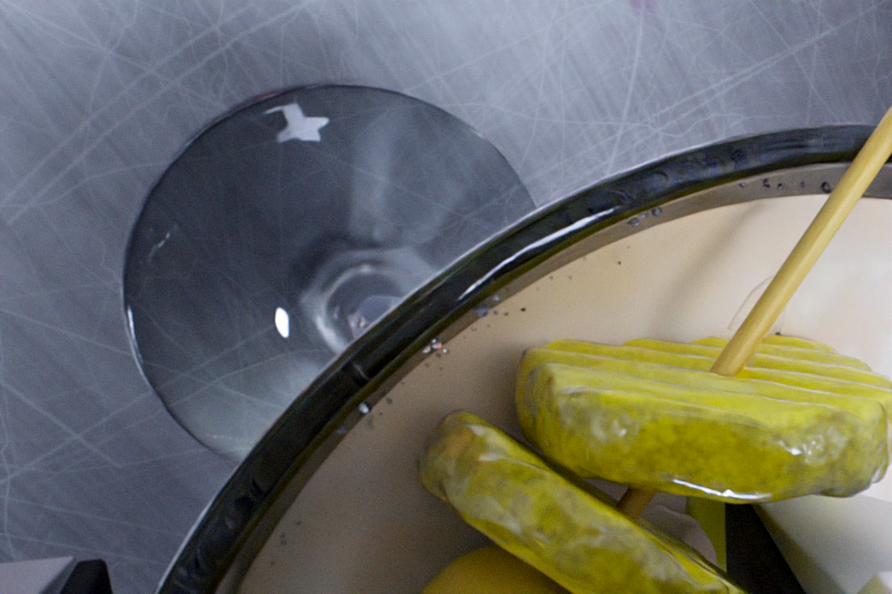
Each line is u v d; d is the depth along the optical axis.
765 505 0.105
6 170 0.196
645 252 0.097
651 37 0.242
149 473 0.225
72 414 0.214
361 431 0.090
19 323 0.205
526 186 0.240
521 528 0.083
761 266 0.104
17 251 0.201
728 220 0.099
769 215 0.101
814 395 0.090
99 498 0.222
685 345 0.100
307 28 0.210
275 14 0.207
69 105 0.197
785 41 0.257
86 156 0.201
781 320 0.107
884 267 0.111
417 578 0.099
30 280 0.203
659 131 0.250
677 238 0.098
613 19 0.236
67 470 0.218
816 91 0.266
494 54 0.227
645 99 0.246
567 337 0.097
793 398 0.089
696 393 0.086
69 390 0.213
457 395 0.094
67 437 0.215
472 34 0.224
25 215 0.199
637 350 0.096
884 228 0.108
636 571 0.083
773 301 0.094
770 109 0.262
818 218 0.094
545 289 0.093
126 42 0.197
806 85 0.264
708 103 0.254
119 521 0.225
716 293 0.103
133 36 0.198
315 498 0.090
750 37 0.253
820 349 0.106
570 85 0.237
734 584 0.096
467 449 0.086
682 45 0.246
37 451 0.214
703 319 0.103
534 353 0.092
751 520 0.105
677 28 0.244
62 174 0.200
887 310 0.113
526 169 0.239
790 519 0.101
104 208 0.205
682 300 0.101
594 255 0.094
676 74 0.247
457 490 0.085
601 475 0.085
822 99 0.267
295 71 0.211
